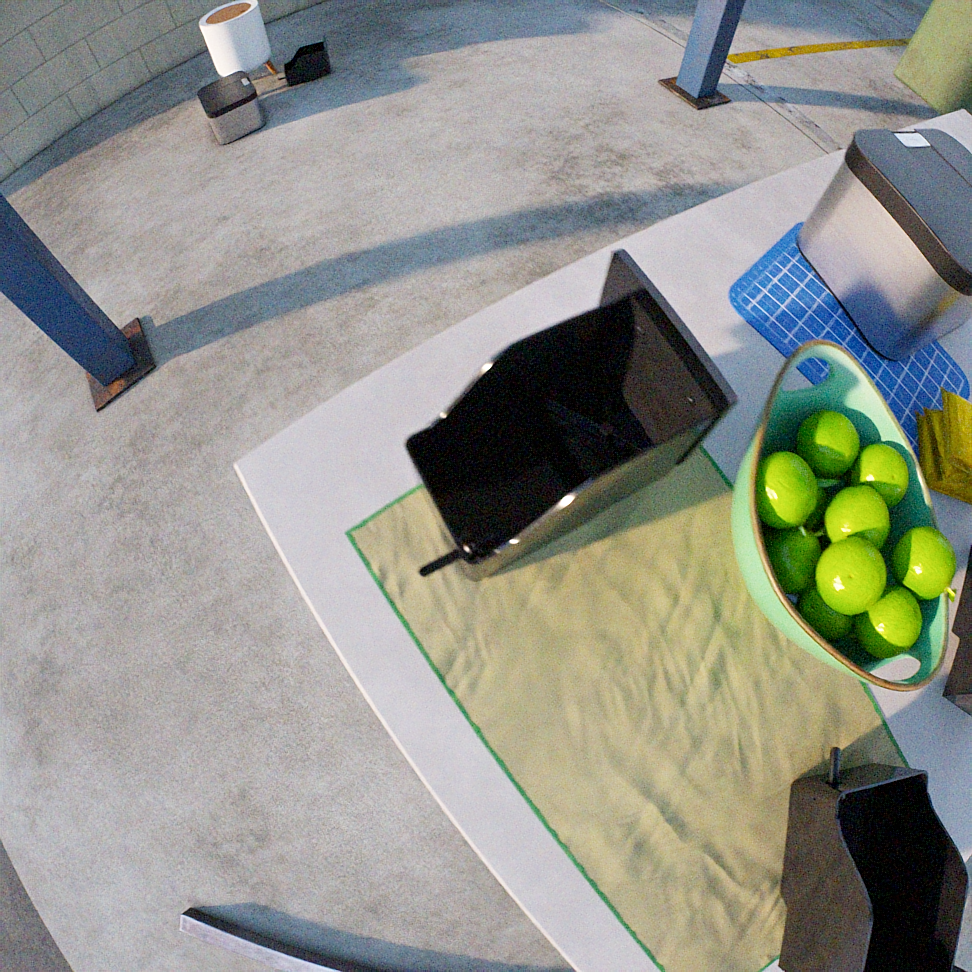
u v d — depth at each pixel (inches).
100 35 58.77
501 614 16.93
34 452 50.94
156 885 38.29
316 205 59.81
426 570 15.44
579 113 65.34
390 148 62.81
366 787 42.17
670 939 13.68
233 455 50.52
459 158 61.97
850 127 68.92
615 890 14.32
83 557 47.52
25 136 64.46
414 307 55.01
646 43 73.26
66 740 42.04
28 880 36.83
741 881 14.19
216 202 60.85
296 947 37.27
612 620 16.85
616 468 12.58
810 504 13.76
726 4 49.95
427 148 62.67
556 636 16.73
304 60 64.81
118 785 41.10
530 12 76.12
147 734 42.78
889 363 19.64
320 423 18.76
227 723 43.44
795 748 15.48
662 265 20.79
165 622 45.89
